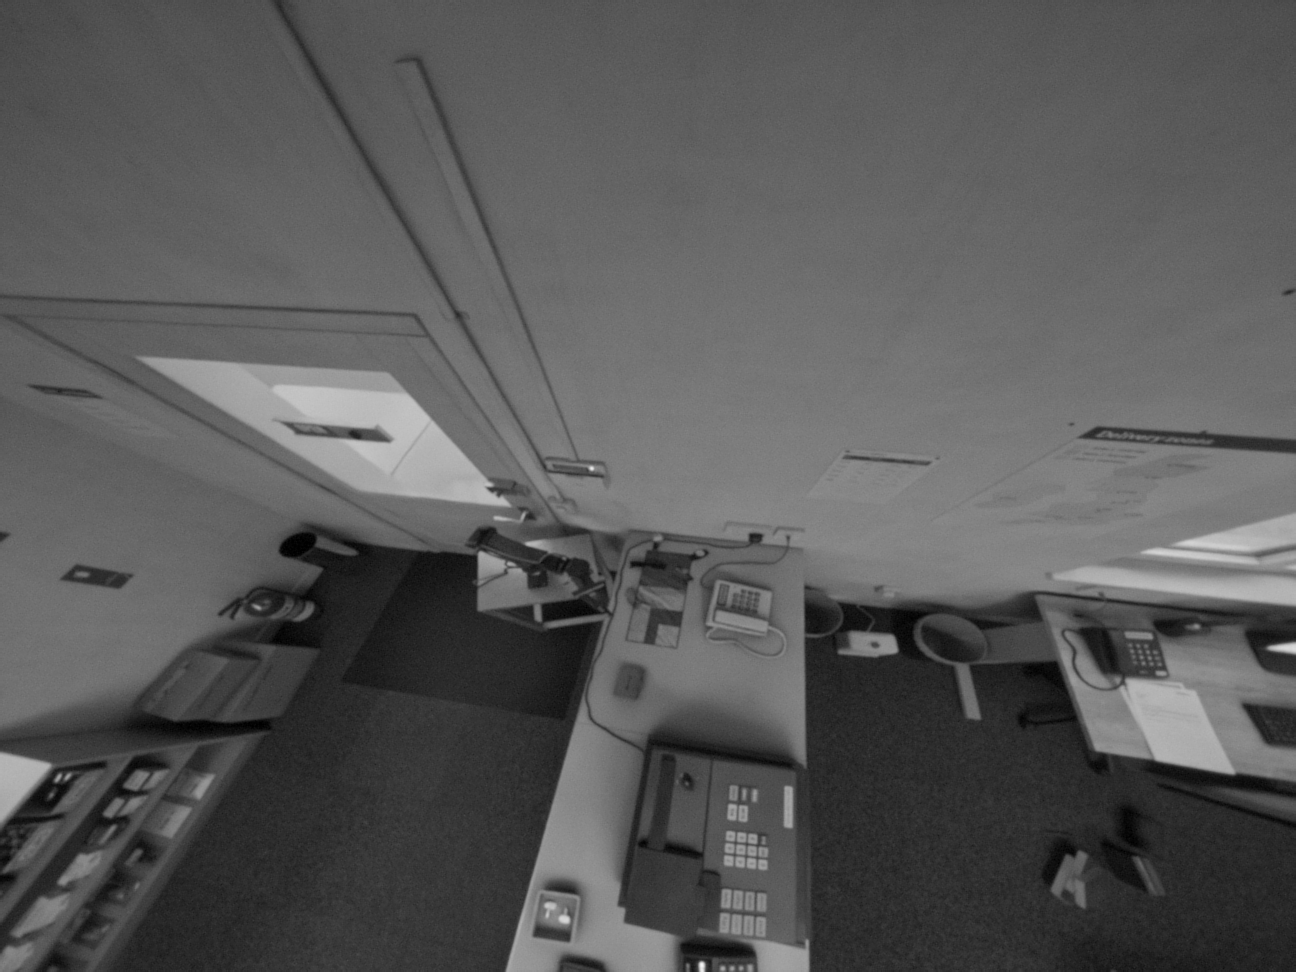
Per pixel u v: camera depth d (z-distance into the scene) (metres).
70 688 1.622
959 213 0.467
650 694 1.322
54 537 1.513
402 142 0.480
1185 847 1.690
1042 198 0.443
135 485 1.707
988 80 0.367
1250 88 0.349
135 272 0.735
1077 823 1.750
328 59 0.418
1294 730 1.336
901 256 0.520
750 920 0.906
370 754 2.022
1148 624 1.574
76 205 0.622
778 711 1.277
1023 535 1.228
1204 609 1.623
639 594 1.525
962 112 0.389
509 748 2.010
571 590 1.566
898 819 1.785
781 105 0.402
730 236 0.527
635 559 1.613
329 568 2.421
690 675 1.351
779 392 0.791
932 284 0.549
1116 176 0.416
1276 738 1.328
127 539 1.711
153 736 1.749
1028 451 0.851
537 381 0.847
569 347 0.757
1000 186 0.438
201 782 1.873
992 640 1.912
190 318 0.816
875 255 0.524
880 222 0.487
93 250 0.701
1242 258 0.469
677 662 1.377
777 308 0.617
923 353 0.656
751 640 1.408
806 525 1.395
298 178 0.536
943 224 0.480
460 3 0.369
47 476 1.472
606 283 0.618
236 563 2.145
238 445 1.422
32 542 1.464
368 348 0.845
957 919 1.599
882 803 1.819
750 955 0.961
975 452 0.880
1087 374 0.649
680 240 0.541
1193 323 0.548
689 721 1.272
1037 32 0.338
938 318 0.594
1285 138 0.374
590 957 0.986
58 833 1.412
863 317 0.610
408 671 2.249
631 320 0.678
